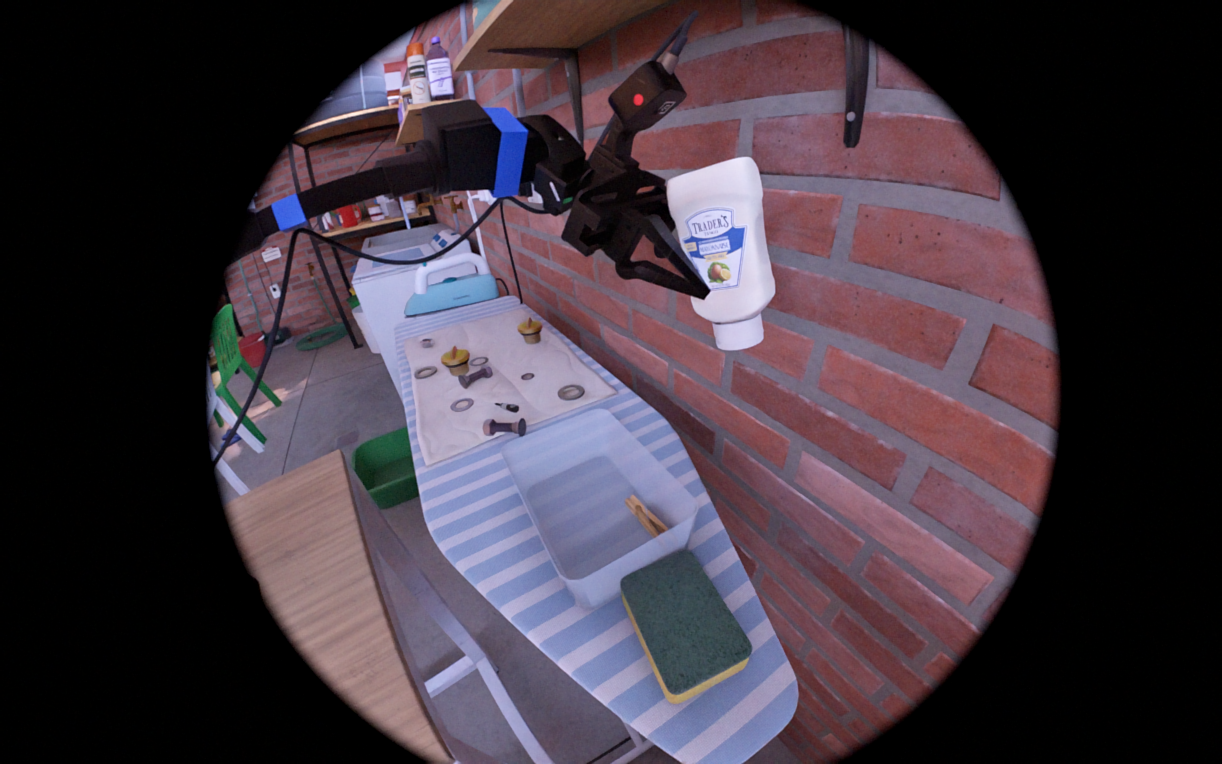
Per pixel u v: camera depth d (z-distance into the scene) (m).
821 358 0.394
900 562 0.382
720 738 0.227
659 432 0.515
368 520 0.557
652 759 0.781
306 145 2.667
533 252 1.083
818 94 0.291
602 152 0.289
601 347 0.896
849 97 0.263
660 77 0.236
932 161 0.238
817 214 0.337
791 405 0.449
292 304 3.217
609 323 0.812
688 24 0.224
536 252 1.060
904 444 0.342
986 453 0.274
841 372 0.376
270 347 0.255
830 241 0.337
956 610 0.330
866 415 0.369
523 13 0.369
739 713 0.240
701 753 0.220
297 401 2.281
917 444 0.330
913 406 0.321
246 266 2.810
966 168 0.219
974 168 0.213
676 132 0.450
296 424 2.052
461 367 0.670
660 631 0.266
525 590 0.332
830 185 0.318
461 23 0.888
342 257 3.307
